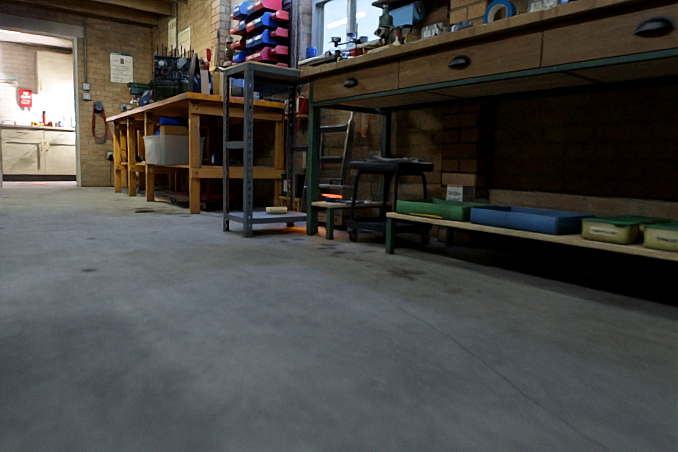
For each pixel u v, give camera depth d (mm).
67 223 2825
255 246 2237
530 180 2213
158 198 4857
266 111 3770
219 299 1354
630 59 1291
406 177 2864
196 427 694
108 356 934
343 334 1103
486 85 1915
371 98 2199
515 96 2070
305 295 1424
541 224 1561
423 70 1901
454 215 1860
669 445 674
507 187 2315
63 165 7834
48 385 803
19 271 1600
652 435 701
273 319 1195
